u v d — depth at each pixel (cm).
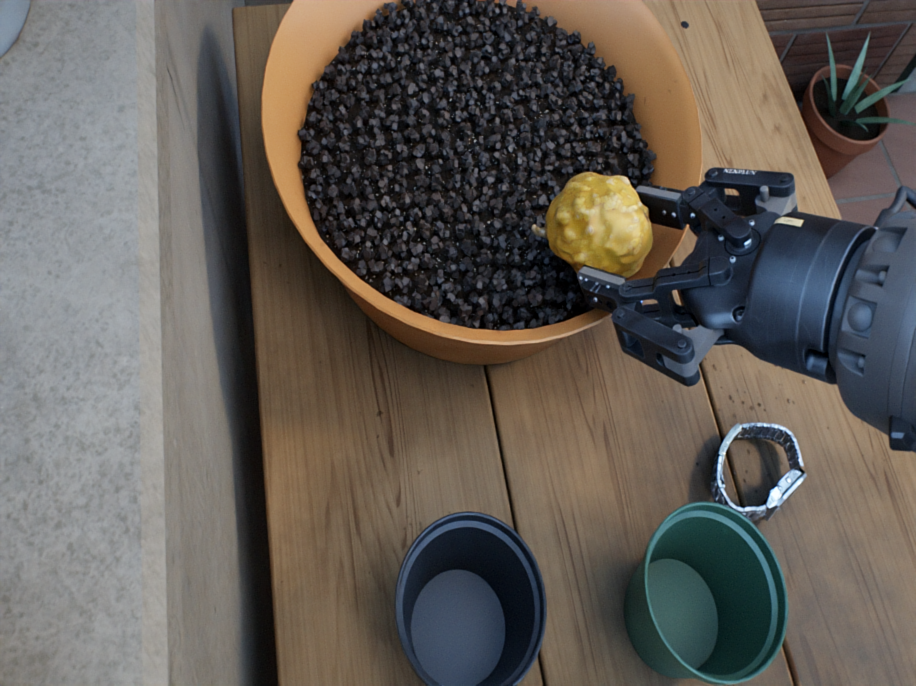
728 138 73.5
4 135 29.1
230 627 49.0
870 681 55.5
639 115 64.8
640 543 57.5
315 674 51.7
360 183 59.5
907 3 175.7
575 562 56.4
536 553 56.4
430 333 52.9
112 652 22.8
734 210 50.7
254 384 83.4
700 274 45.0
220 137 74.9
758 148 73.4
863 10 175.3
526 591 49.0
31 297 26.7
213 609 43.5
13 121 29.3
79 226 27.9
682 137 59.4
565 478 58.8
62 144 29.2
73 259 27.4
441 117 61.6
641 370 63.0
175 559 25.9
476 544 51.0
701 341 43.9
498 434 60.1
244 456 67.0
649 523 58.2
